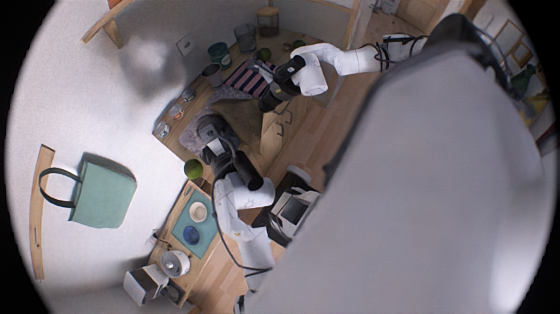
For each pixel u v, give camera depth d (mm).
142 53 389
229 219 293
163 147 768
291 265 58
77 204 283
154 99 571
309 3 675
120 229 609
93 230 413
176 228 1005
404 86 70
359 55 333
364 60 336
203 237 993
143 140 616
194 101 683
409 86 68
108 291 466
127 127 498
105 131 396
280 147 1295
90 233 393
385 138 64
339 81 1251
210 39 647
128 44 312
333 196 66
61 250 192
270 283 58
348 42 810
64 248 214
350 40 788
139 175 669
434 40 110
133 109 489
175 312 796
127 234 672
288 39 801
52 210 177
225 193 307
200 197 1072
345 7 597
